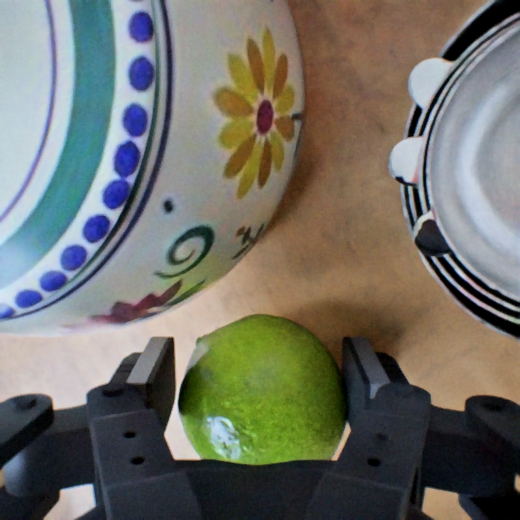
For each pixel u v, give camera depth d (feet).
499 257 0.444
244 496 0.312
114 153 0.304
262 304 0.640
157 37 0.315
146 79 0.297
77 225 0.316
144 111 0.300
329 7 0.569
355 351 0.521
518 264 0.442
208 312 0.660
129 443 0.329
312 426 0.497
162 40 0.318
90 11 0.289
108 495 0.268
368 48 0.565
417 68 0.381
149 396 0.459
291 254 0.621
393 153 0.394
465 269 0.416
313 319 0.626
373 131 0.576
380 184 0.583
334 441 0.521
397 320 0.600
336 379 0.531
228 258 0.451
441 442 0.405
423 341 0.596
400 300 0.596
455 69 0.407
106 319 0.421
